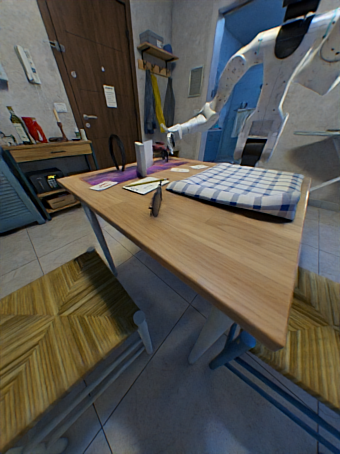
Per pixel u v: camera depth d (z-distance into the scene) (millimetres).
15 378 312
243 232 272
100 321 400
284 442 480
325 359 330
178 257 222
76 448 476
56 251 1237
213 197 356
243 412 531
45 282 504
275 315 153
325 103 1453
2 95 1244
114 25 1594
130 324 390
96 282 502
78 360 333
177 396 565
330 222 1547
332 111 1446
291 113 1641
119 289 478
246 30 2907
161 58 2111
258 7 2342
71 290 481
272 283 184
